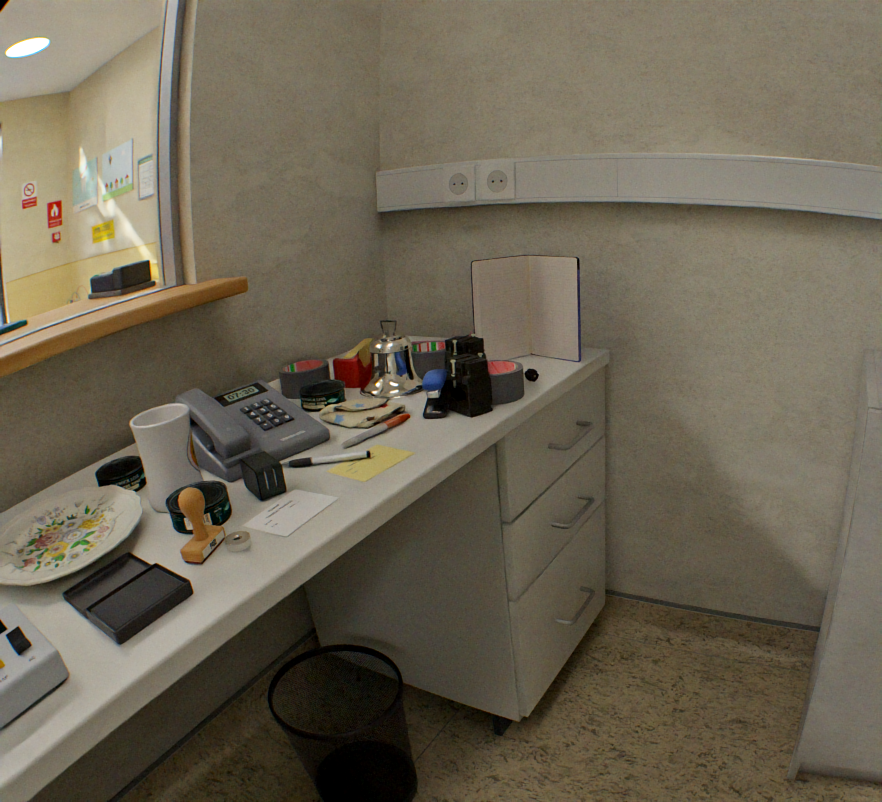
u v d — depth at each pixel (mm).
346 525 709
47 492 765
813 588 1480
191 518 616
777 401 1364
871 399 925
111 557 613
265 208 1203
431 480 859
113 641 477
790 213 1215
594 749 1311
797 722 1348
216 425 820
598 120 1287
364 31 1324
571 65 1258
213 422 822
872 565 953
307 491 788
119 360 935
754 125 1174
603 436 1493
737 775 1217
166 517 712
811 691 1136
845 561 969
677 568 1601
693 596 1613
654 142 1263
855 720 1060
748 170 1174
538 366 1303
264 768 1186
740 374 1376
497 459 1079
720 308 1342
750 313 1321
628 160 1254
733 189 1199
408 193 1465
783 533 1463
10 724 340
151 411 736
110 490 729
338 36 1250
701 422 1447
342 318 1502
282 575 614
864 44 1020
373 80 1409
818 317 1269
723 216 1269
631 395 1488
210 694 1190
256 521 710
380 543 1259
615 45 1208
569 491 1342
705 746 1304
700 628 1635
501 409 1066
